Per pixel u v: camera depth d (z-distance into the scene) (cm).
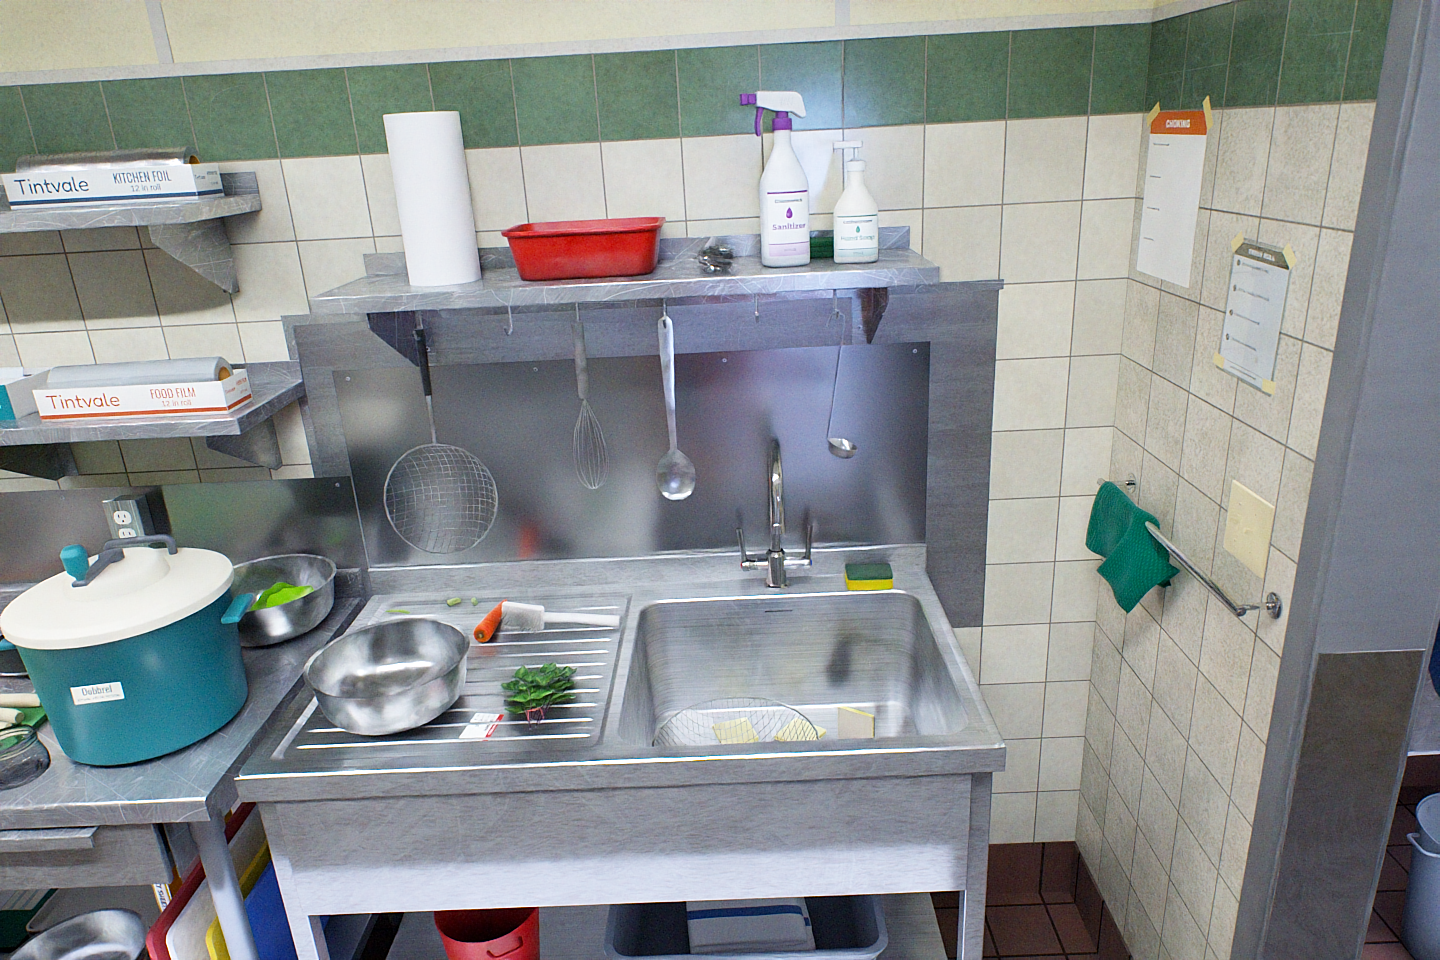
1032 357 191.6
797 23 170.9
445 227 163.3
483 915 205.0
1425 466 121.0
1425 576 126.2
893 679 203.9
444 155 160.2
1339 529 124.0
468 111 176.1
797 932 193.2
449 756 151.8
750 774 148.9
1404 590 127.0
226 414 169.8
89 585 149.1
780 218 162.6
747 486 201.0
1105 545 184.9
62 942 198.5
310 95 175.2
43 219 155.5
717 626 200.6
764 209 163.4
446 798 151.3
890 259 168.7
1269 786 141.2
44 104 175.8
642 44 172.0
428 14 170.5
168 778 150.0
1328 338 124.2
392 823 153.0
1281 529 137.1
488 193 181.0
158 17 170.6
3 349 191.5
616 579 206.7
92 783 149.8
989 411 195.5
